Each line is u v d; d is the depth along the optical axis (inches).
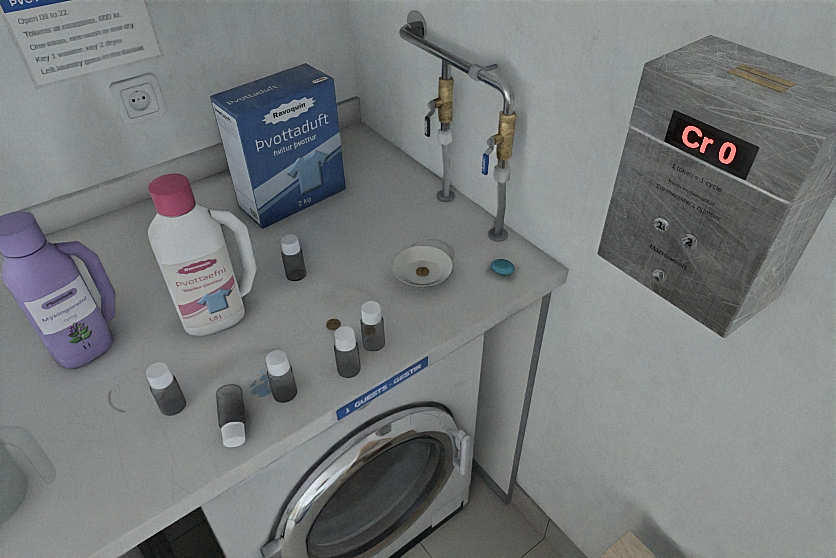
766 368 34.50
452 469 55.59
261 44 50.44
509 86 38.98
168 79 47.48
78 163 46.87
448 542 65.71
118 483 32.61
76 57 42.84
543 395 54.51
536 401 55.92
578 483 56.07
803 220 26.76
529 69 39.31
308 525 44.83
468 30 42.40
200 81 49.05
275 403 36.10
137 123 47.87
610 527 54.85
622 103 34.69
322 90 44.99
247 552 45.36
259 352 38.92
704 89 25.39
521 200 45.47
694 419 40.68
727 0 27.93
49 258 33.75
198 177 52.69
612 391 46.37
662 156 28.33
